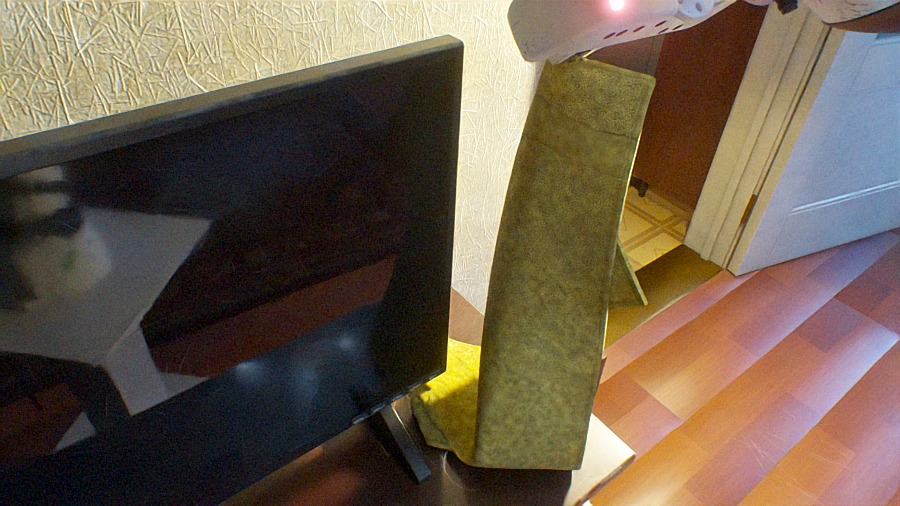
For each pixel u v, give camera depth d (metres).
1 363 0.401
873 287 1.942
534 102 0.509
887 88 1.677
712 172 1.882
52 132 0.363
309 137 0.457
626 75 0.465
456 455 0.715
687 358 1.681
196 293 0.468
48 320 0.405
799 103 1.605
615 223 0.501
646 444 1.465
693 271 1.961
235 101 0.407
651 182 2.220
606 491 1.367
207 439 0.561
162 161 0.396
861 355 1.715
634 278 0.514
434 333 0.704
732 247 1.932
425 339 0.699
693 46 1.896
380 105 0.482
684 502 1.354
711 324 1.786
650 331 1.755
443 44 0.495
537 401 0.648
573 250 0.545
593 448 0.746
